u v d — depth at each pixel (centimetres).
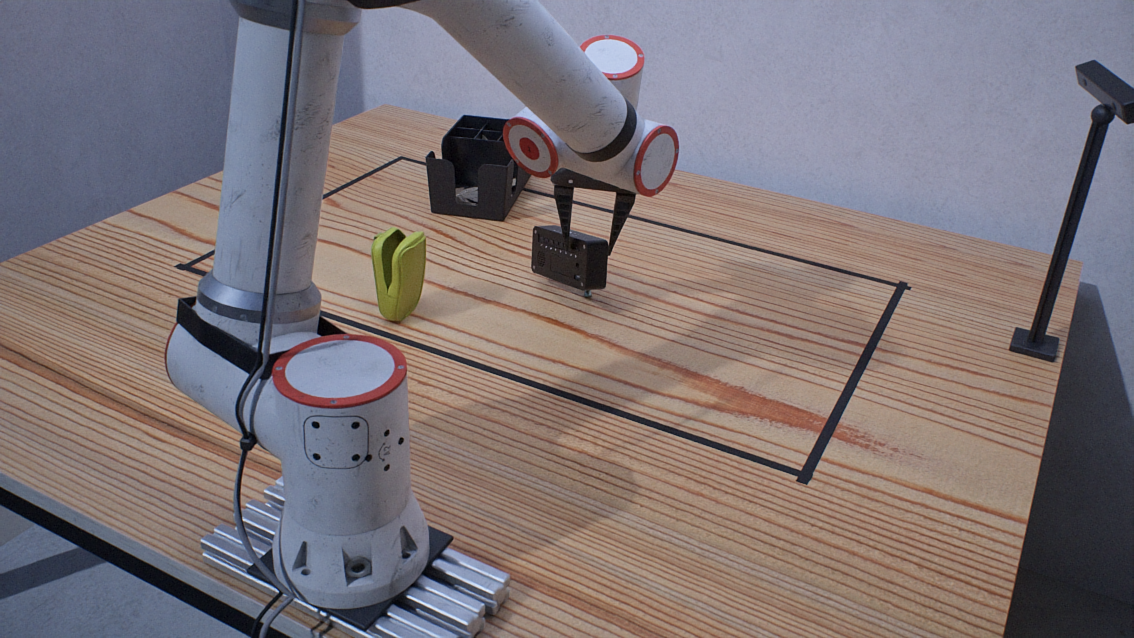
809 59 188.3
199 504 110.9
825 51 186.3
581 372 136.9
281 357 91.4
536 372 136.5
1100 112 129.9
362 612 93.3
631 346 143.3
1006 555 108.5
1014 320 154.2
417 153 206.9
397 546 94.5
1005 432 128.4
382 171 197.6
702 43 196.8
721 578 103.9
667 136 110.3
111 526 107.4
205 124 256.6
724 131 201.9
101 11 221.3
